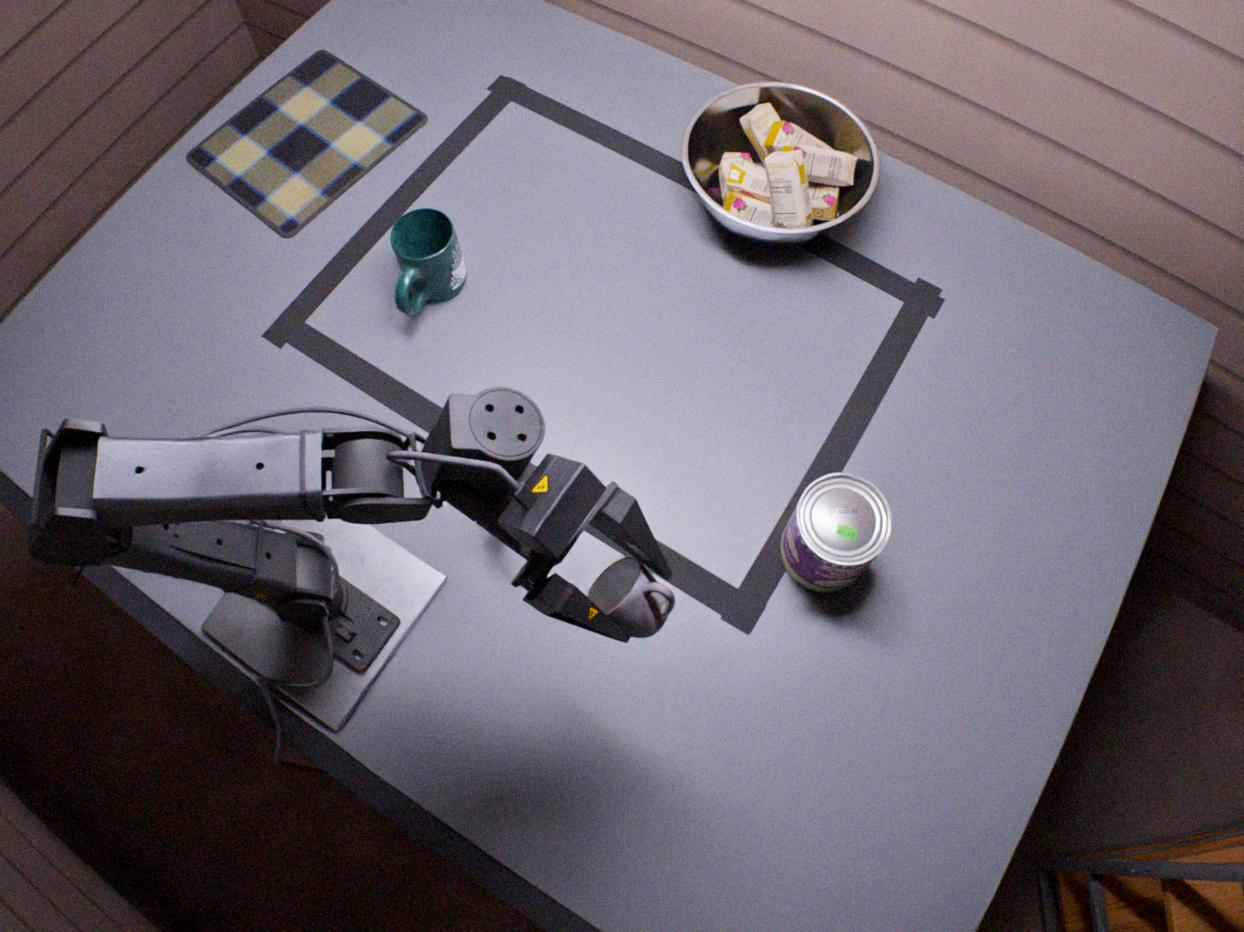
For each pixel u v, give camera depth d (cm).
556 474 64.6
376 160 128.0
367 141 129.5
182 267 121.2
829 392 112.9
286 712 97.3
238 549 80.2
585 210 124.4
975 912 88.3
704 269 120.4
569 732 96.4
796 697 97.8
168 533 73.3
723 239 122.4
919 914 88.4
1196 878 116.0
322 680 94.7
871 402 112.3
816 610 101.8
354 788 94.1
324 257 121.5
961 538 105.1
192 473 64.1
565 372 114.1
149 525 65.4
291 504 65.2
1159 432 110.7
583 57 136.7
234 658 99.4
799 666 99.2
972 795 93.3
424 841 92.0
